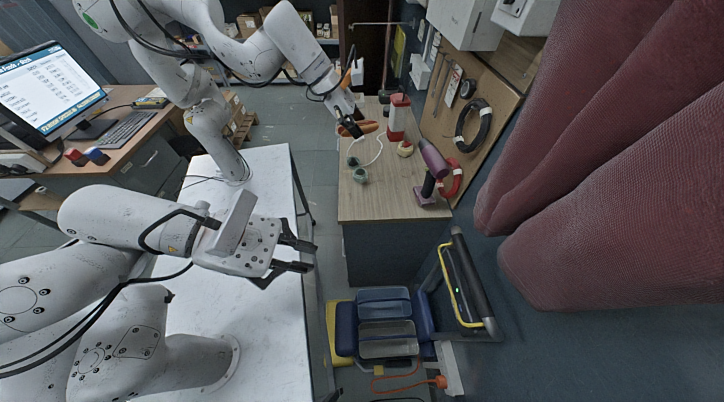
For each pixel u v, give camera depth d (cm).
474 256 65.1
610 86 18.5
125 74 310.5
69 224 24.0
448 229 82.4
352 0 112.4
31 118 94.1
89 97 115.7
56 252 22.6
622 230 16.8
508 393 52.2
